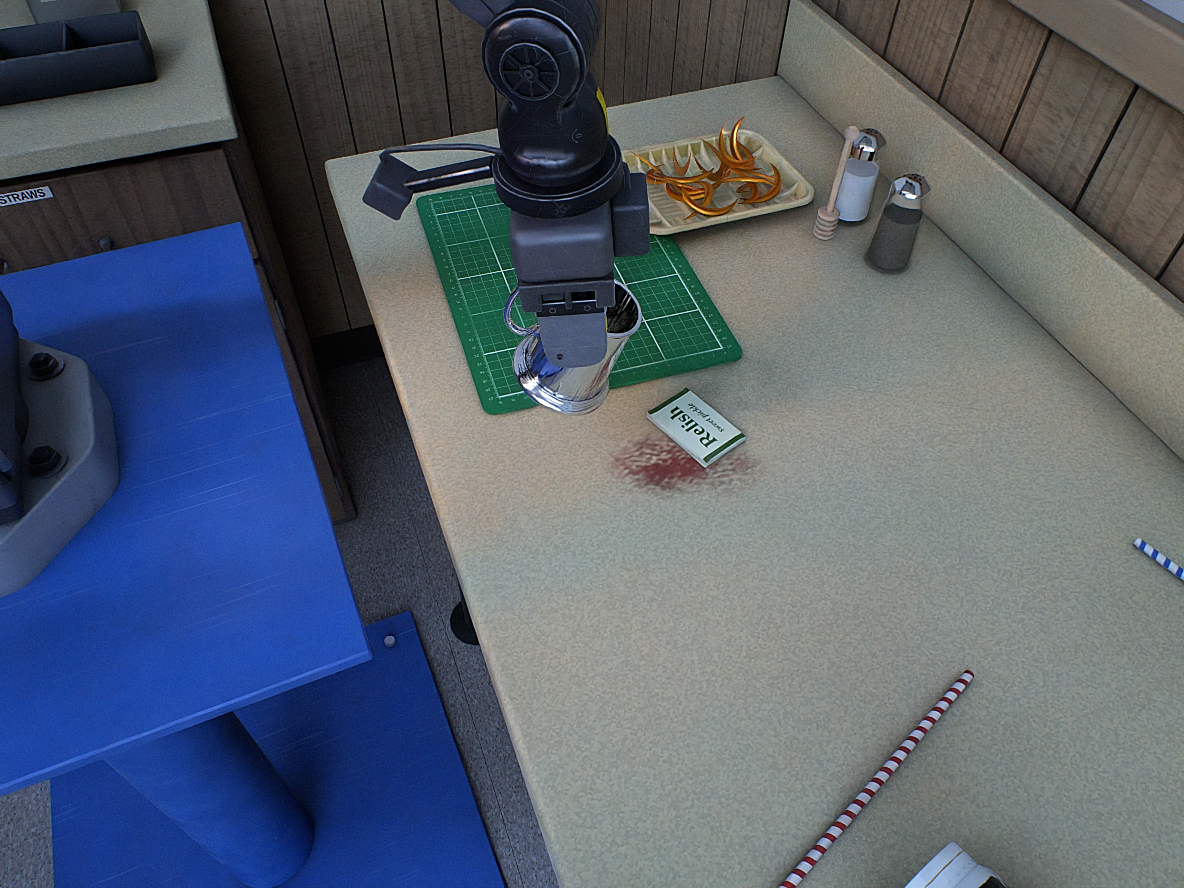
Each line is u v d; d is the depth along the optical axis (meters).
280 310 1.229
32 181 0.987
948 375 0.710
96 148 0.971
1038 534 0.610
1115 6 0.614
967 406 0.688
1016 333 0.743
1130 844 0.479
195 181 1.051
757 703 0.529
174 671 0.551
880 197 0.870
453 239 0.815
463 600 1.503
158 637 0.566
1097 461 0.653
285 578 0.596
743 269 0.795
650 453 0.654
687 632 0.559
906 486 0.637
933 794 0.495
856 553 0.599
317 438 1.432
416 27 1.510
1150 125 0.629
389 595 1.620
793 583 0.583
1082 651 0.553
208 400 0.701
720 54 1.183
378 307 0.758
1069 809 0.490
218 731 0.974
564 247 0.453
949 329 0.746
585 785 0.496
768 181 0.840
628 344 0.726
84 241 1.056
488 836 1.349
